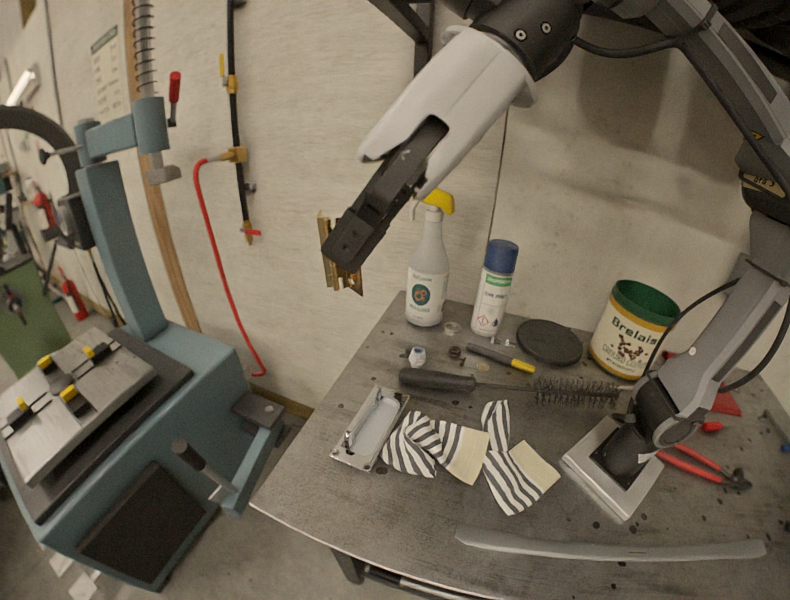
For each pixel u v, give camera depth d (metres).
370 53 0.538
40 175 1.452
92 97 0.860
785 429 0.333
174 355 0.900
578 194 0.548
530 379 0.526
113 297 1.710
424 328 0.654
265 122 0.704
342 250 0.207
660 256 0.531
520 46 0.128
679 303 0.555
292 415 1.437
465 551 0.284
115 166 0.677
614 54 0.144
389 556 0.280
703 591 0.175
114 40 0.675
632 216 0.521
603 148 0.481
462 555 0.280
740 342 0.194
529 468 0.372
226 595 0.708
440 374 0.495
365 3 0.475
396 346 0.600
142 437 0.633
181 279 1.213
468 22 0.444
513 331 0.652
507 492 0.336
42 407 0.515
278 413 0.979
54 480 0.431
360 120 0.630
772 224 0.156
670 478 0.323
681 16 0.095
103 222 0.695
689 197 0.445
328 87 0.608
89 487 0.472
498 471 0.358
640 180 0.479
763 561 0.170
